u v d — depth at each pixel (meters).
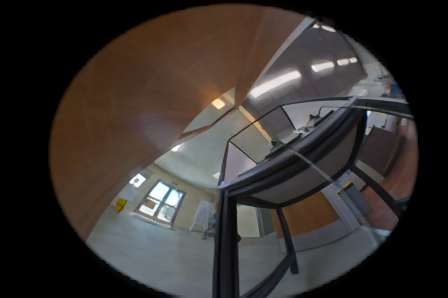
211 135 2.081
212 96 0.228
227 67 0.090
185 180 3.420
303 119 0.557
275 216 0.675
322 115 0.310
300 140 0.201
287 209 0.663
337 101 0.126
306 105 0.375
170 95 0.091
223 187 0.275
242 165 0.709
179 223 1.639
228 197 0.231
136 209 0.901
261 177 0.212
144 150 0.163
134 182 1.424
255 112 1.200
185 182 3.518
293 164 0.166
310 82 1.119
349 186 0.315
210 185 3.597
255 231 1.340
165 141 0.271
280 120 2.310
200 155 2.483
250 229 1.481
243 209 2.378
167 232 0.632
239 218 2.089
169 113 0.145
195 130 0.647
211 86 0.154
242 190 0.216
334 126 0.113
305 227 0.315
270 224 1.696
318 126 0.168
